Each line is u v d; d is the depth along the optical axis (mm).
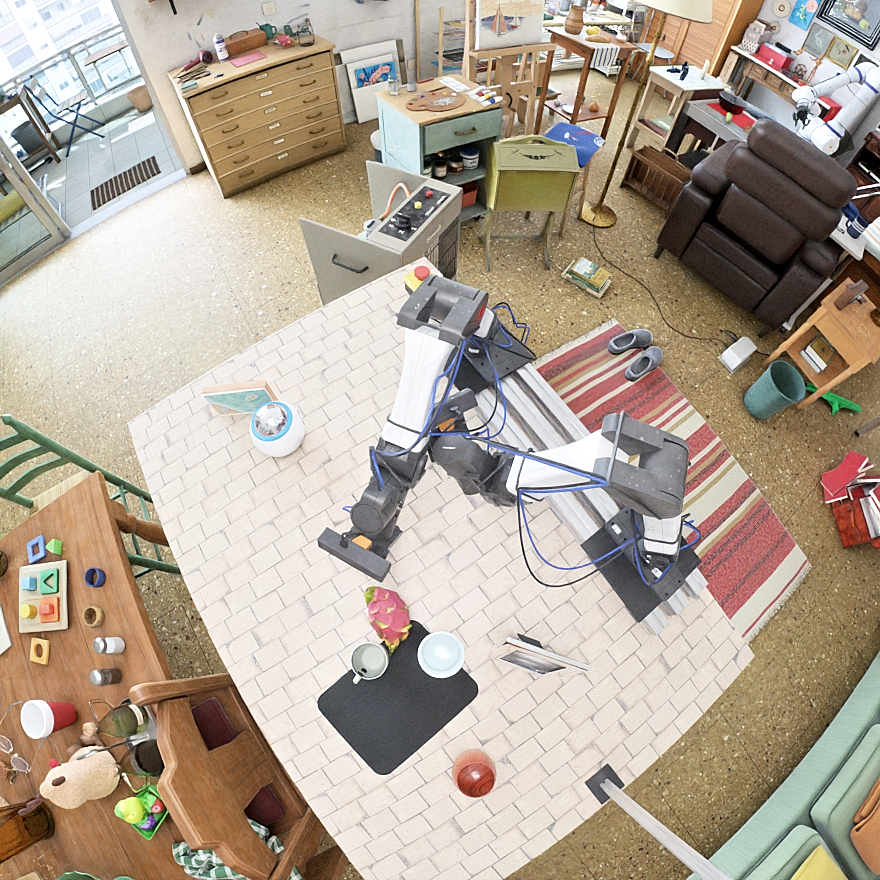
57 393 1882
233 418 949
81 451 1758
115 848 602
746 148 1425
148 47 1708
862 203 2627
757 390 1821
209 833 501
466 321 547
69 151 2973
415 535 859
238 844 545
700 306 2182
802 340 1888
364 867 601
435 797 663
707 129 2199
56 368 1945
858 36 1767
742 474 1782
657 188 2372
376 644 710
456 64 2750
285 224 2348
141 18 1540
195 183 2565
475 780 668
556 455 570
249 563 825
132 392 1888
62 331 2048
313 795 655
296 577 818
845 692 1379
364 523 639
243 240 2298
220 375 994
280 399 970
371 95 2713
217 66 1857
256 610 789
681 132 2356
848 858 798
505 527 869
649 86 2329
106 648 729
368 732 706
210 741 939
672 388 1948
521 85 2137
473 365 959
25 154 2683
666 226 2082
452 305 584
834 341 1582
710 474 1783
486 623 795
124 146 2892
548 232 2123
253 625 777
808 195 1346
